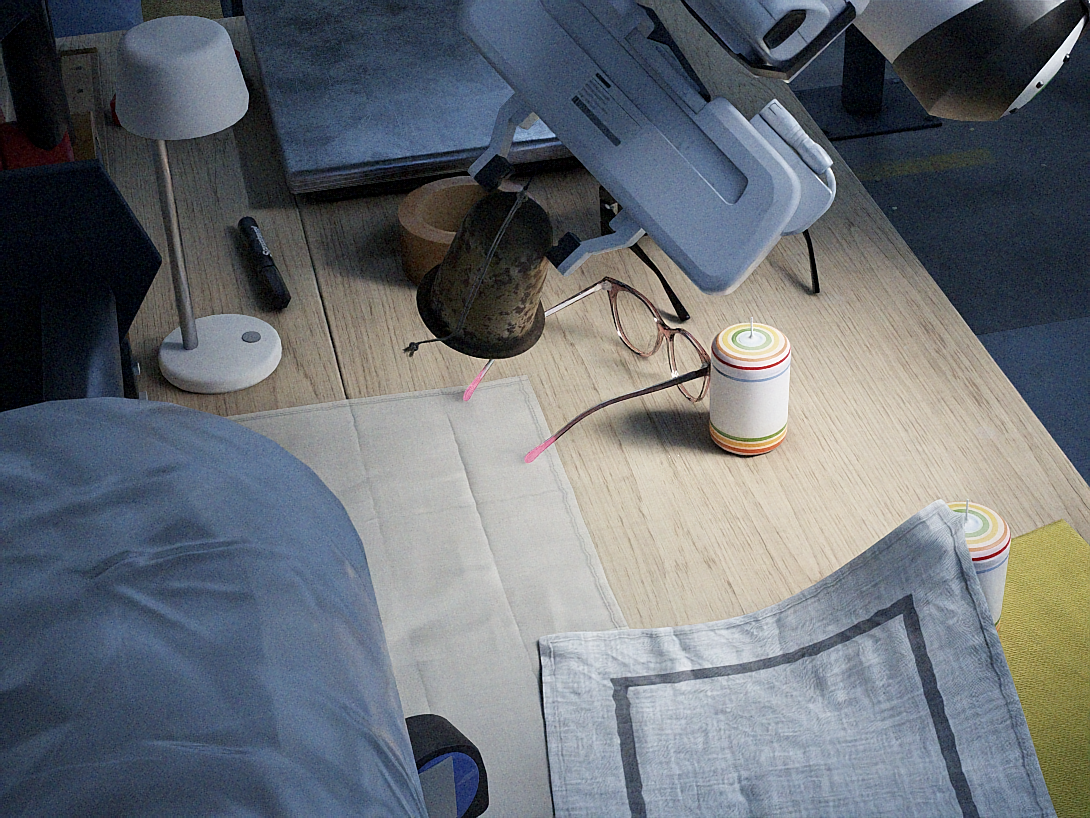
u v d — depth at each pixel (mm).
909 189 3421
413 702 1151
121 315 678
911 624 1131
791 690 1143
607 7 975
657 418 1377
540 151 1632
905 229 3309
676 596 1222
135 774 431
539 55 990
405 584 1238
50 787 428
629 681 1158
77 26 3407
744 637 1183
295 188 1601
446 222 1576
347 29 1821
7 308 667
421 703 1150
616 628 1198
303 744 414
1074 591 1211
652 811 1073
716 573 1238
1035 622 1190
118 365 633
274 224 1617
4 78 1652
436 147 1625
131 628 422
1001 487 1301
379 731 446
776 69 960
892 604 1143
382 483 1324
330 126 1662
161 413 1401
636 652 1178
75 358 620
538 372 1428
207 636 427
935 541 1134
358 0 1874
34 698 452
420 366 1440
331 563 487
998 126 3601
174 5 3727
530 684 1160
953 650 1116
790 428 1362
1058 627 1186
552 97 989
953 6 1008
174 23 1319
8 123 1111
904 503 1290
